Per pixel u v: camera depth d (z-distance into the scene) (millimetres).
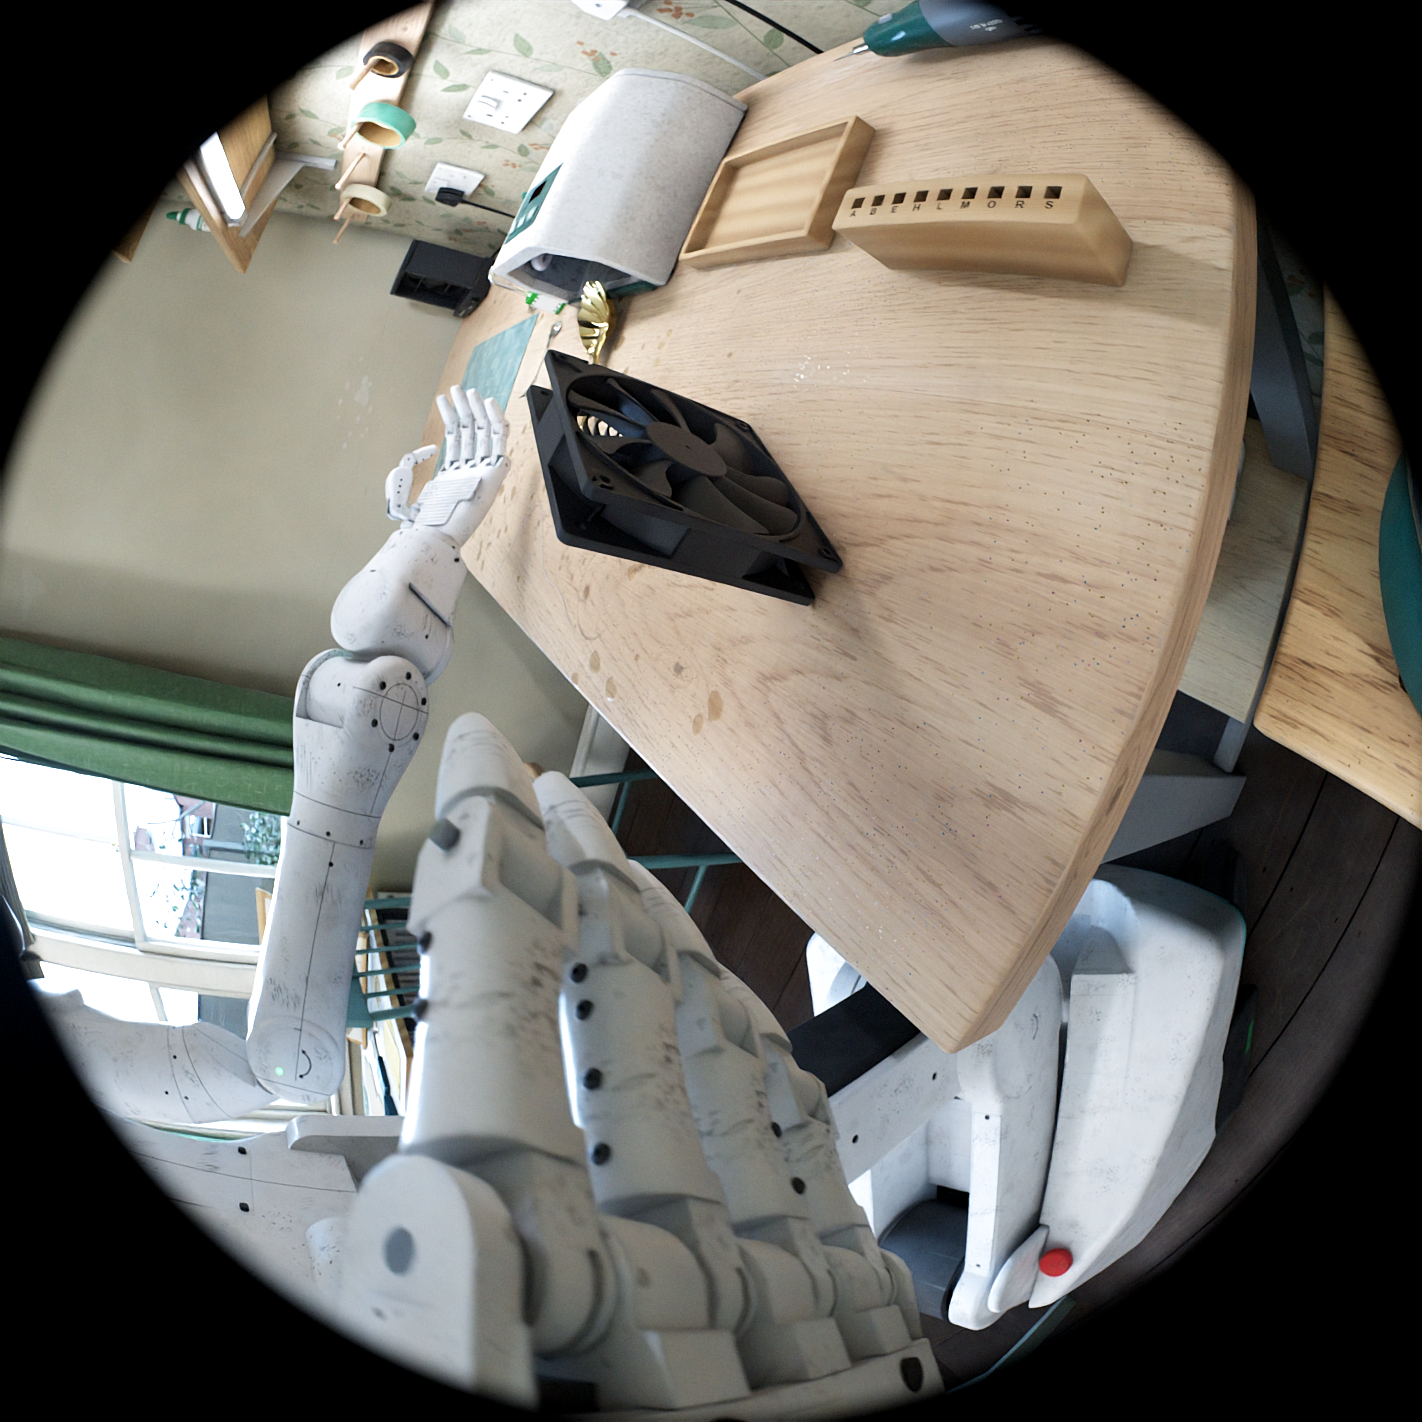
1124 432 177
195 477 1099
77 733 954
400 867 1750
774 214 341
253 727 1239
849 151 278
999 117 207
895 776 246
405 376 1291
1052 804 192
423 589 512
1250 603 556
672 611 385
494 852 63
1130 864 816
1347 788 540
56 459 844
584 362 288
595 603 467
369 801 465
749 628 327
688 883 1685
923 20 196
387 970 1217
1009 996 209
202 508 1137
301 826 437
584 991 69
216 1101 334
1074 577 193
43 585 921
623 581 438
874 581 266
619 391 286
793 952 1356
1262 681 564
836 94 308
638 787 1931
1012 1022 477
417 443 1373
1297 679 158
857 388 282
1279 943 586
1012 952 194
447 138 647
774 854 294
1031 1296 427
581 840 92
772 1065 91
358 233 1072
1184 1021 423
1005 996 206
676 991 78
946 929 217
